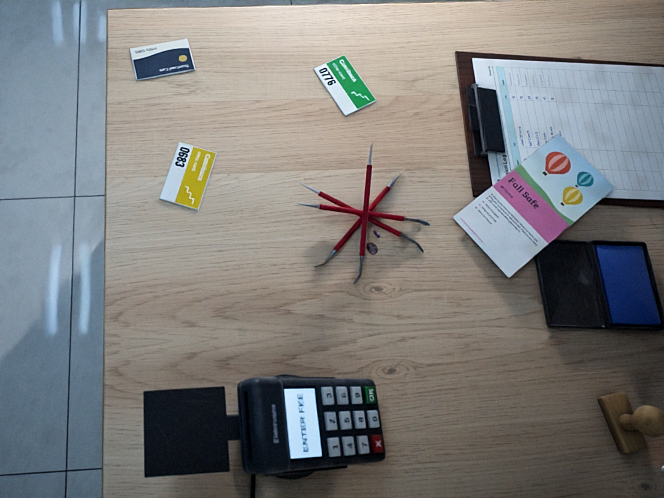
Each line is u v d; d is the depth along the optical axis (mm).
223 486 739
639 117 958
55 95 1763
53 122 1729
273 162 907
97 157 1694
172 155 904
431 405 785
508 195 896
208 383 784
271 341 807
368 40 998
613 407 778
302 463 651
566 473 761
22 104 1747
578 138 939
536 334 826
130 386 778
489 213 883
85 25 1859
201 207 875
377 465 755
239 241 858
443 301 838
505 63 986
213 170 898
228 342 804
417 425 775
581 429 782
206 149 910
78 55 1818
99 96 1768
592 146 935
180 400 692
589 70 988
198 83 953
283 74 966
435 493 746
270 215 875
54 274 1564
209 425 683
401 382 794
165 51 970
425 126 941
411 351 810
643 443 763
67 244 1596
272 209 878
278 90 954
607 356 819
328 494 741
